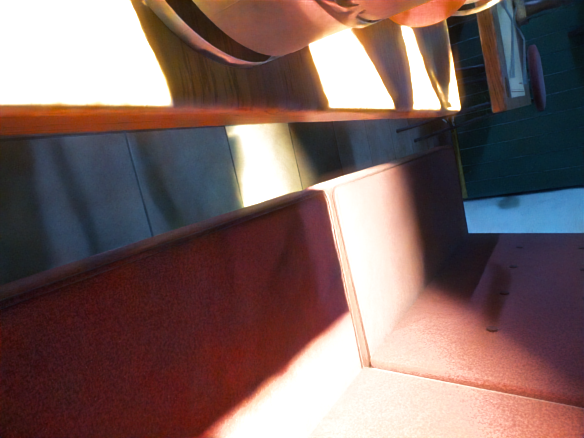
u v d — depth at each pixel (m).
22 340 0.332
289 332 0.626
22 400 0.328
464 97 2.813
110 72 0.102
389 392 0.719
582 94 2.456
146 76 0.110
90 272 0.386
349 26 0.117
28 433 0.329
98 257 0.430
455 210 1.530
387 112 0.265
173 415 0.442
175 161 1.046
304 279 0.674
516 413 0.621
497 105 0.778
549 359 0.743
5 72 0.082
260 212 0.602
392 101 0.264
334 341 0.730
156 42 0.114
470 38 2.711
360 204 0.873
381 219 0.956
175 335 0.456
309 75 0.181
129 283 0.417
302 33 0.119
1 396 0.316
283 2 0.104
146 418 0.416
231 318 0.529
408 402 0.685
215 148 1.168
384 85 0.255
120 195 0.909
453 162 1.581
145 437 0.413
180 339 0.461
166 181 1.016
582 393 0.643
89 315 0.380
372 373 0.784
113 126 0.120
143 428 0.412
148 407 0.419
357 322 0.825
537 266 1.196
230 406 0.512
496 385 0.699
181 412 0.451
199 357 0.480
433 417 0.640
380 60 0.254
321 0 0.102
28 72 0.086
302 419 0.630
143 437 0.411
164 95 0.115
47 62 0.089
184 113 0.125
